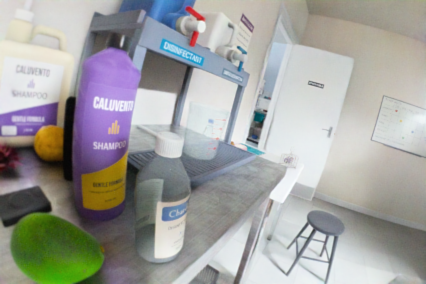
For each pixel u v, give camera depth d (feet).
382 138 7.877
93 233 0.546
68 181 0.730
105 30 1.147
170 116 2.845
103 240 0.544
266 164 2.308
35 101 0.729
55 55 0.793
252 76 5.224
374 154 8.040
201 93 3.421
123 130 0.670
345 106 8.436
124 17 1.030
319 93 8.025
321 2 7.481
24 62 0.593
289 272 3.703
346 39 8.343
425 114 7.226
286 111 8.370
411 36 7.226
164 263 0.588
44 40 0.930
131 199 0.875
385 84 7.848
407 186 7.525
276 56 17.680
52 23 0.944
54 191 0.605
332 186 8.630
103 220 0.626
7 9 0.486
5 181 0.405
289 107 8.334
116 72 0.571
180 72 2.767
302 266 4.141
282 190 2.921
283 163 4.283
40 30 0.698
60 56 0.830
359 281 3.799
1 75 0.457
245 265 2.508
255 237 2.455
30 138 0.728
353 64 8.282
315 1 7.551
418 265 4.496
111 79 0.566
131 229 0.679
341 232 3.681
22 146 0.681
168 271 0.560
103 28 1.134
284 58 8.480
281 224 5.894
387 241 5.917
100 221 0.617
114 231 0.619
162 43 1.120
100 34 1.353
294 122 8.309
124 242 0.593
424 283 3.621
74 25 1.156
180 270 0.587
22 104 0.641
